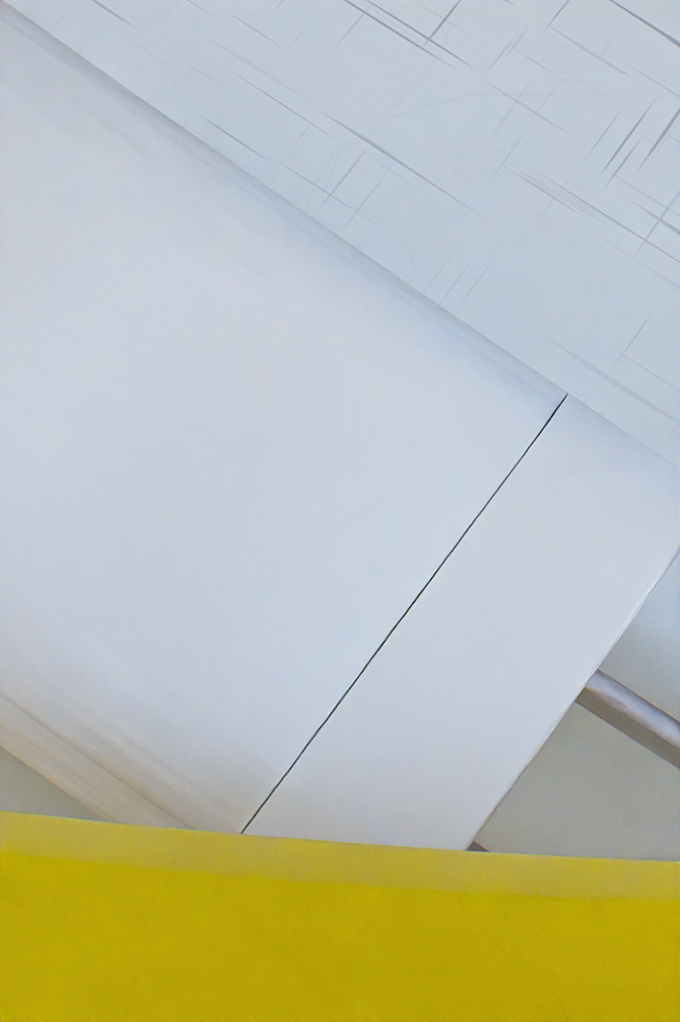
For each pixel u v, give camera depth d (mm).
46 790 153
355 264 122
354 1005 75
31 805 153
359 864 86
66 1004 71
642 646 168
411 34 179
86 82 121
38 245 115
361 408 117
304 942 79
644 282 177
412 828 111
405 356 119
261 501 114
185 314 116
